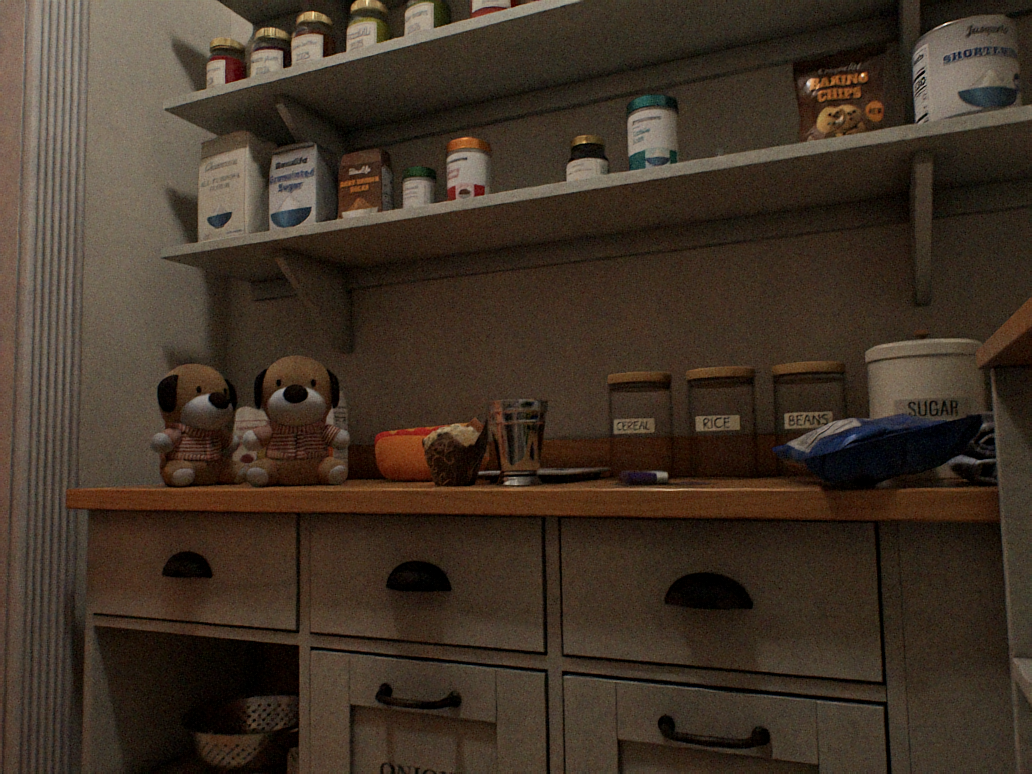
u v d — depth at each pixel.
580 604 1.024
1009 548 0.778
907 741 0.869
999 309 1.224
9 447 1.372
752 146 1.391
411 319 1.649
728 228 1.376
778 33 1.349
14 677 1.339
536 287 1.540
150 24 1.688
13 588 1.352
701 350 1.403
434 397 1.615
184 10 1.776
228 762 1.451
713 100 1.424
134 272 1.620
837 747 0.893
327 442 1.322
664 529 0.987
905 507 0.844
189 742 1.556
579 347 1.496
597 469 1.312
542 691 1.037
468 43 1.363
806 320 1.336
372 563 1.155
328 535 1.189
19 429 1.372
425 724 1.112
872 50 1.171
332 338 1.651
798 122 1.362
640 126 1.260
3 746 1.335
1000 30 1.052
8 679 1.343
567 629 1.029
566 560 1.036
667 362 1.427
